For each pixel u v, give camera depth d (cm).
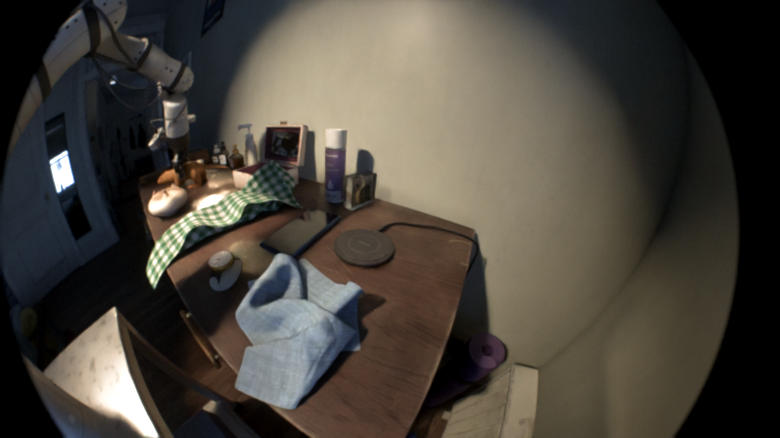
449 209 46.5
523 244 40.1
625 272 25.1
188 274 24.4
